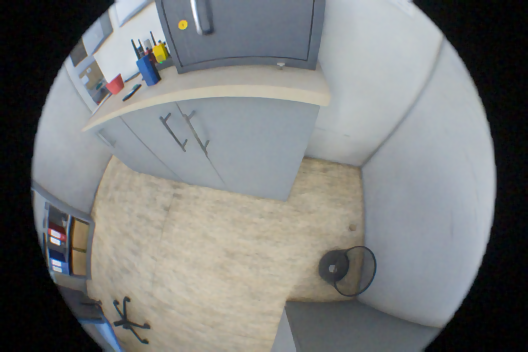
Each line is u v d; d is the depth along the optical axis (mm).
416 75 244
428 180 332
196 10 101
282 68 238
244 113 316
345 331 275
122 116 335
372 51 287
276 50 213
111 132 439
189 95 233
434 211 273
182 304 632
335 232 837
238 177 668
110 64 313
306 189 974
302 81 210
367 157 896
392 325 180
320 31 150
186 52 216
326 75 482
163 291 659
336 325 340
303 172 1031
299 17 133
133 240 812
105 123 366
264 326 585
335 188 969
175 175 836
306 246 813
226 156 514
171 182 1032
